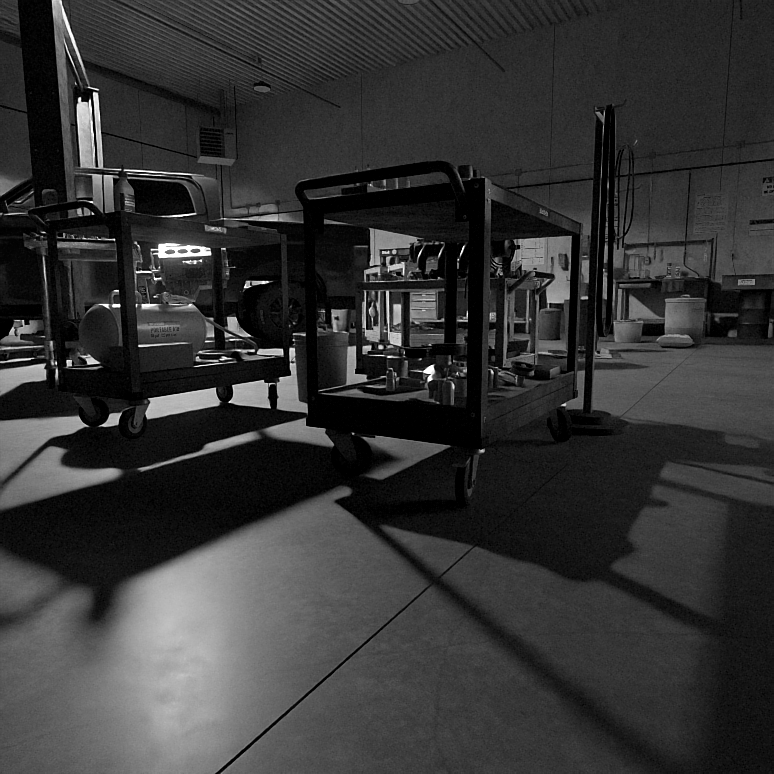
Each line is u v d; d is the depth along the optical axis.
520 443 2.182
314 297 1.666
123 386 2.240
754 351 6.227
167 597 1.045
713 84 8.719
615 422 2.420
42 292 3.535
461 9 9.287
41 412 2.860
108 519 1.427
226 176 14.117
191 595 1.052
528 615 0.979
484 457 1.986
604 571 1.138
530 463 1.909
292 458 1.984
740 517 1.421
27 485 1.700
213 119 13.835
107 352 2.403
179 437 2.307
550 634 0.923
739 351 6.235
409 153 11.482
